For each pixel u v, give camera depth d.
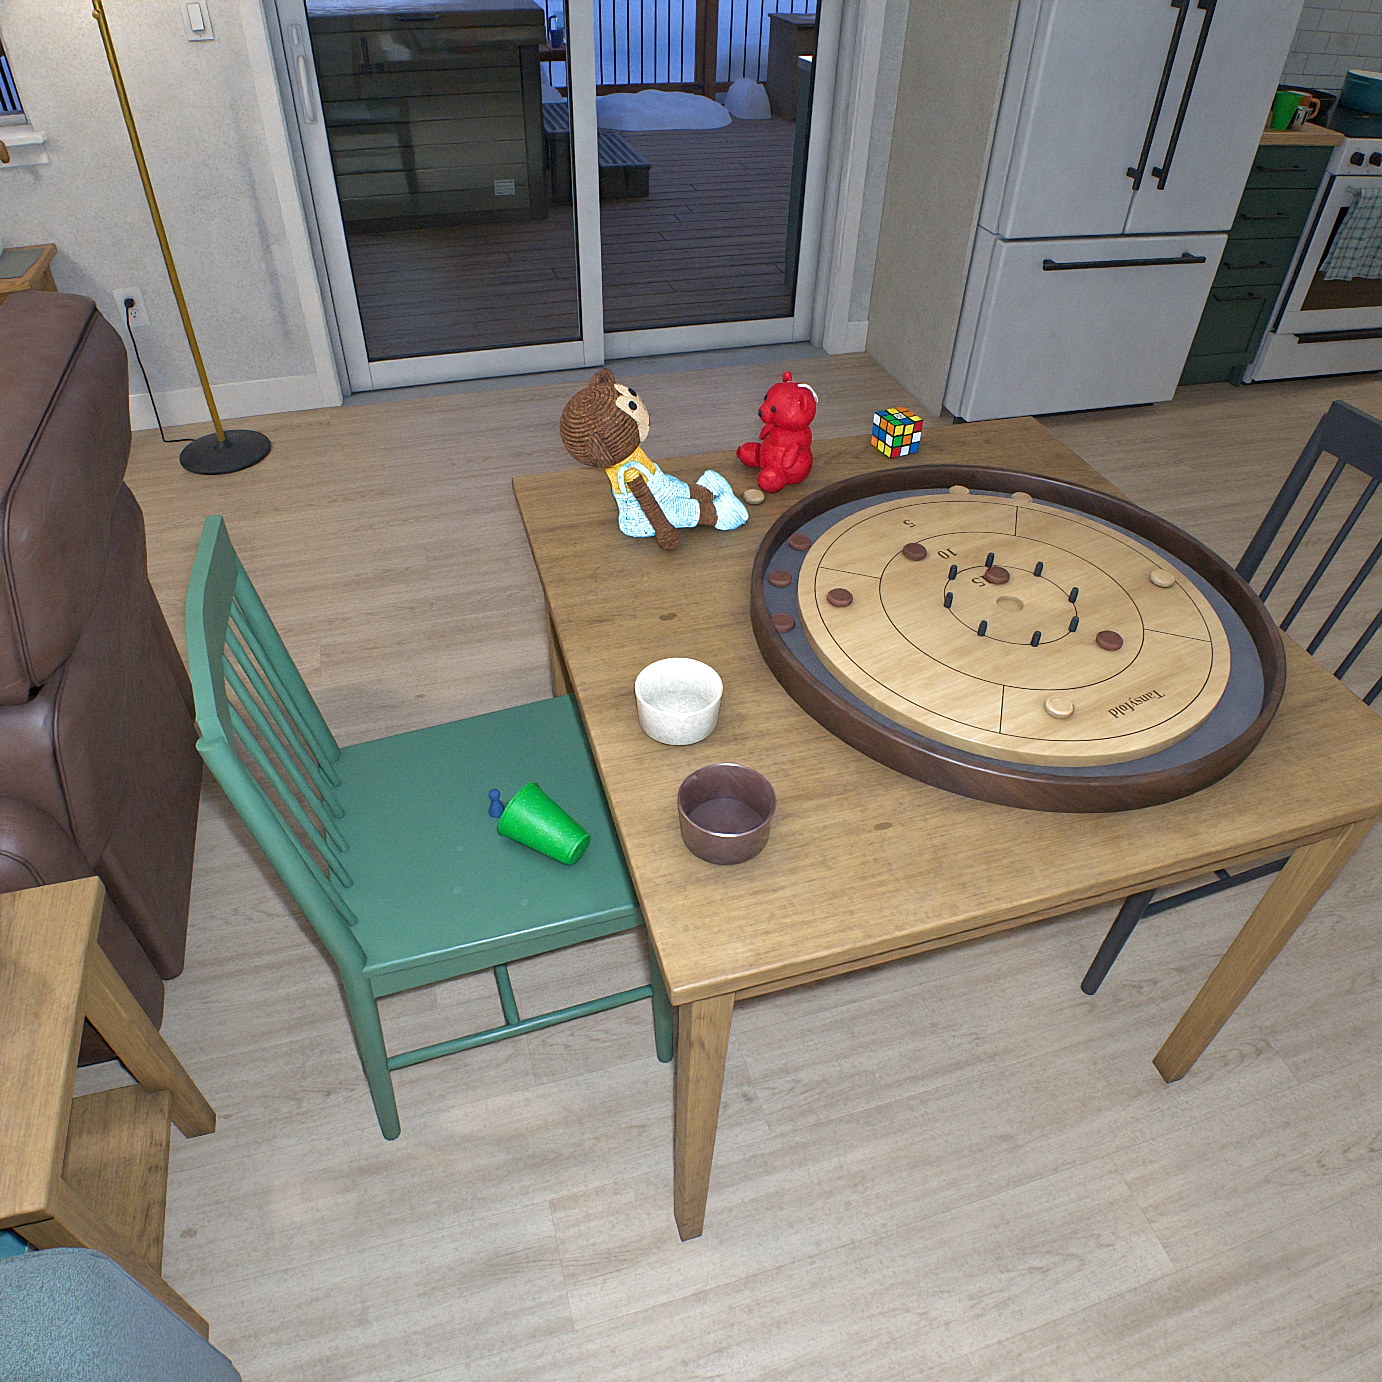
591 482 1.484
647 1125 1.486
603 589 1.277
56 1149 0.892
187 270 2.896
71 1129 1.287
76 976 1.026
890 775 1.039
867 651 1.154
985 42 2.658
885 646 1.162
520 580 2.552
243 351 3.101
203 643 0.960
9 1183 0.859
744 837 0.911
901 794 1.019
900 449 1.560
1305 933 1.773
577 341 3.473
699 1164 1.185
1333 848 1.145
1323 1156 1.457
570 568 1.311
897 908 0.910
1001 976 1.698
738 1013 1.635
